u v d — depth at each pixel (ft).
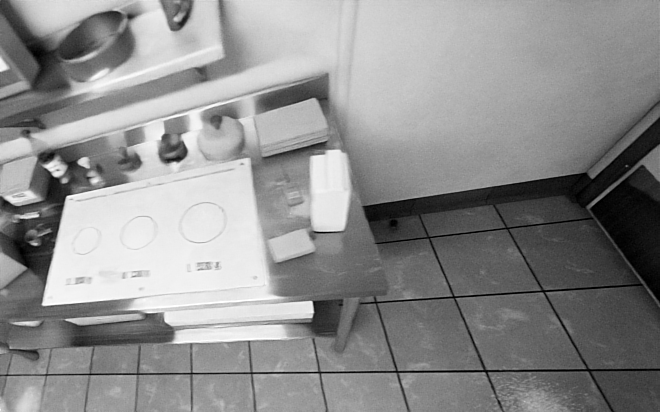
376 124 4.179
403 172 4.897
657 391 3.795
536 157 4.537
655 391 3.800
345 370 4.925
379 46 3.355
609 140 4.240
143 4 3.056
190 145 4.192
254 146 3.819
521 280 4.720
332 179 2.543
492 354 4.442
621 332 4.124
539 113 3.944
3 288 4.115
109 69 2.790
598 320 4.247
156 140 4.466
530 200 5.165
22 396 6.579
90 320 5.561
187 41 2.641
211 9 2.751
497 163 4.663
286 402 4.986
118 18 2.972
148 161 4.319
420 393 4.504
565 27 3.134
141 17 3.118
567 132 4.161
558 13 3.037
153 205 3.866
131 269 3.533
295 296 2.851
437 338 4.730
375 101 3.898
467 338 4.614
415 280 5.180
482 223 5.240
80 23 3.059
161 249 3.524
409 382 4.602
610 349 4.085
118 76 2.748
